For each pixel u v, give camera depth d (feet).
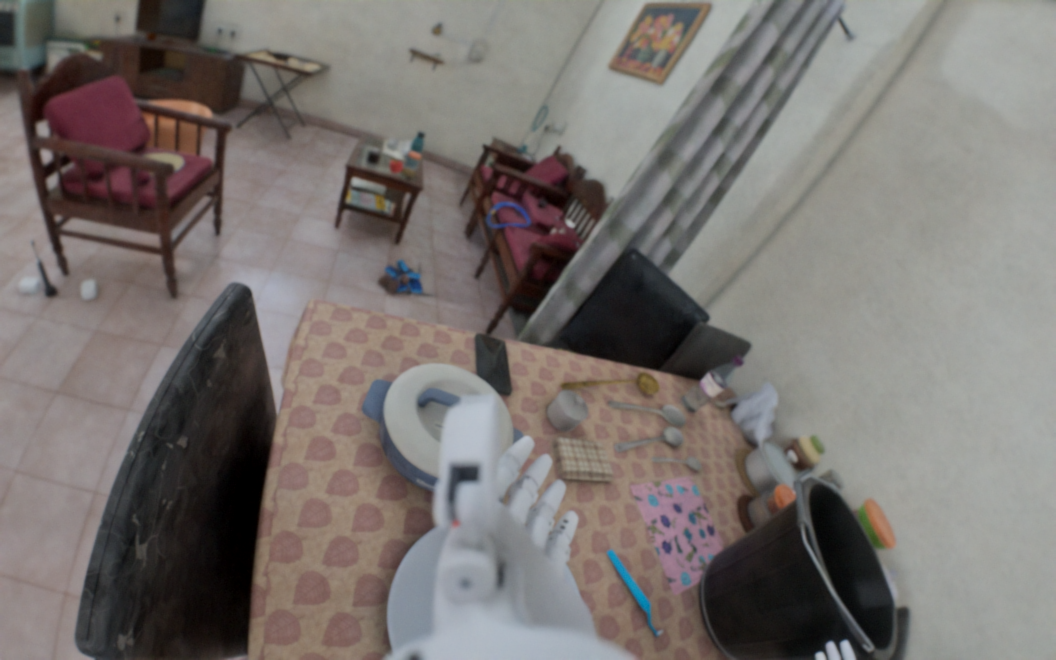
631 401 2.879
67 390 2.462
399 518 1.439
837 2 2.208
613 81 7.884
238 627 1.088
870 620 1.169
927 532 1.910
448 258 7.962
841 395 3.036
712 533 2.195
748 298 4.311
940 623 1.487
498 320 6.457
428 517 1.503
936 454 2.030
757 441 3.302
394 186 6.488
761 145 3.929
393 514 1.439
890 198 2.663
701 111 3.373
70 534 1.781
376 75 9.690
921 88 2.156
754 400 3.494
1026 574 0.988
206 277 4.486
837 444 2.967
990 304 1.729
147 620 0.514
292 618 0.968
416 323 2.357
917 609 1.727
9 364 2.106
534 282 6.157
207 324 1.002
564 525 0.708
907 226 2.502
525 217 7.676
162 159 3.540
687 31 5.581
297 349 1.778
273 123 9.195
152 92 6.779
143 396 2.996
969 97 1.686
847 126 2.943
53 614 1.301
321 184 7.803
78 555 1.730
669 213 4.204
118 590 0.455
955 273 2.048
